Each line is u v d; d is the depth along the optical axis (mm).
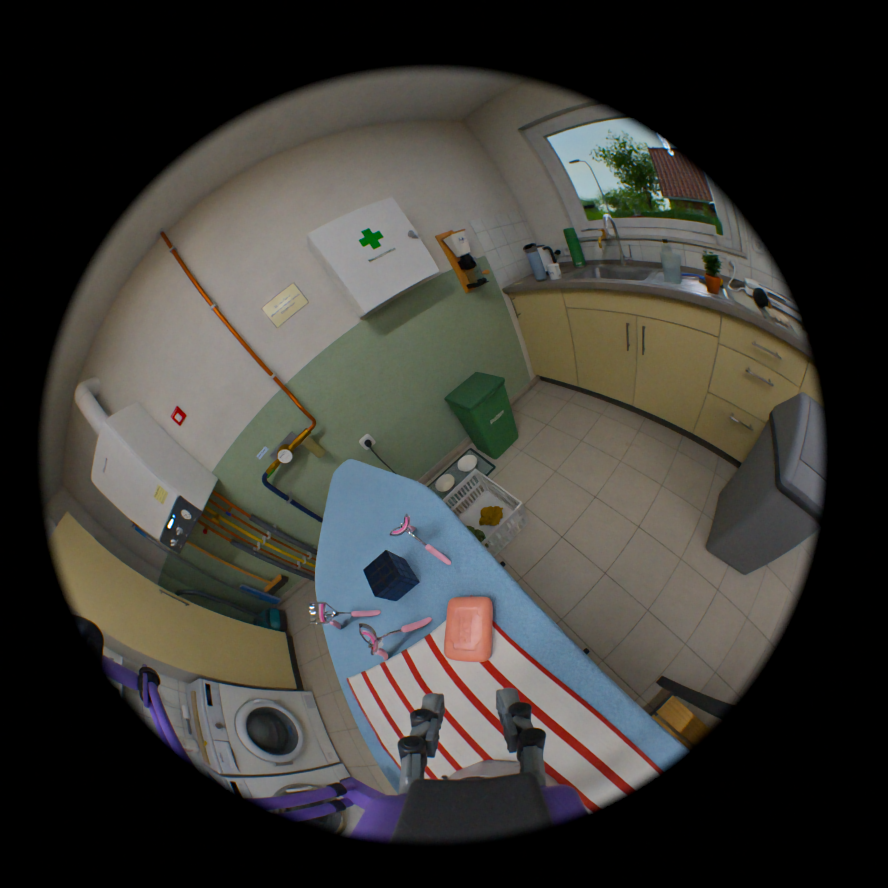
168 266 293
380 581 302
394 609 316
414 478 1654
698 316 374
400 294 1016
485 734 128
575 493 1092
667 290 423
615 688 104
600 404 1342
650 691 261
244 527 1137
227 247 454
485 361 1477
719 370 407
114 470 323
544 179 591
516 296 1251
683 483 724
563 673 153
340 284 789
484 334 1370
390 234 702
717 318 288
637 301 615
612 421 1211
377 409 1278
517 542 1099
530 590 903
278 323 802
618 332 841
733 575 287
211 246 396
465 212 862
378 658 263
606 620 621
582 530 951
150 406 550
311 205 538
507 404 1332
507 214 939
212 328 627
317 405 1095
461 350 1352
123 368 348
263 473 1086
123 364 340
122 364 334
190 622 581
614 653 498
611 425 1200
